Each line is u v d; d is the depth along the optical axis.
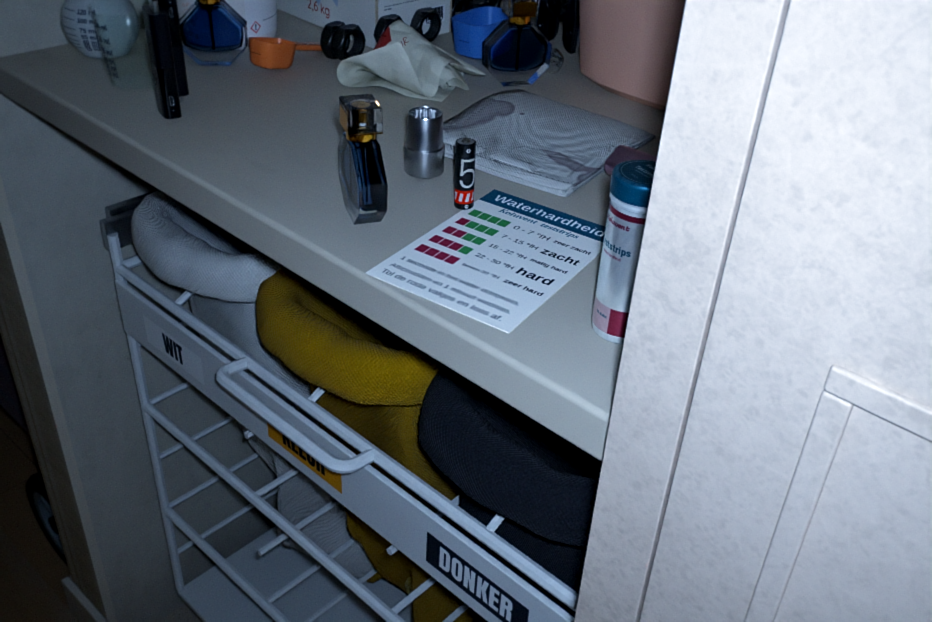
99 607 1.295
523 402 0.500
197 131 0.729
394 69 0.799
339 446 0.802
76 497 1.159
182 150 0.698
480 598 0.733
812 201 0.318
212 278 0.875
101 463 1.166
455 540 0.726
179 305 0.942
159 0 0.722
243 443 1.349
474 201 0.651
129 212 0.994
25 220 0.955
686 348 0.383
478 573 0.720
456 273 0.566
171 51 0.720
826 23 0.292
